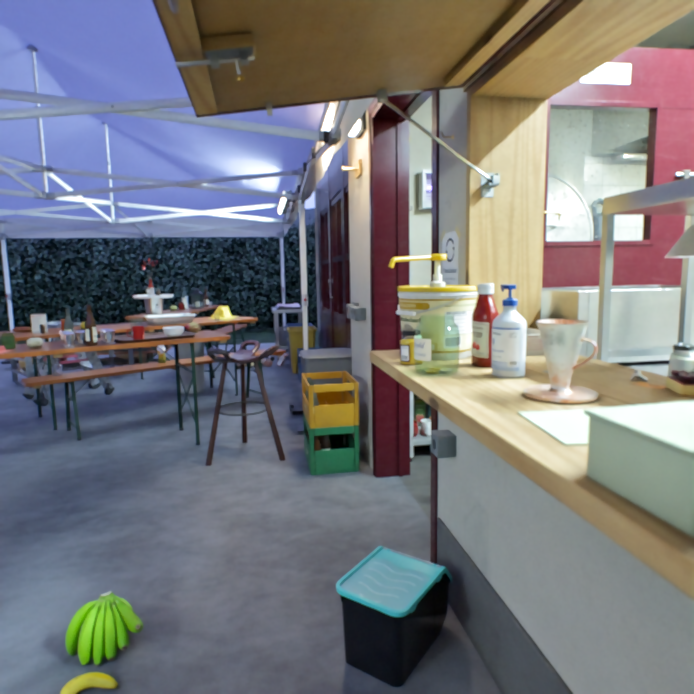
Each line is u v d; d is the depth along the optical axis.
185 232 7.790
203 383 5.371
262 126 2.419
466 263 1.564
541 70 1.303
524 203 1.552
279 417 4.346
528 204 1.555
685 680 0.811
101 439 3.836
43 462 3.370
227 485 2.939
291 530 2.403
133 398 5.145
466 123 1.551
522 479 1.300
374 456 3.017
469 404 0.908
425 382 1.100
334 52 1.107
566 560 1.122
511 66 1.274
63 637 1.710
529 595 1.289
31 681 1.524
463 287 1.350
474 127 1.497
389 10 0.959
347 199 4.484
